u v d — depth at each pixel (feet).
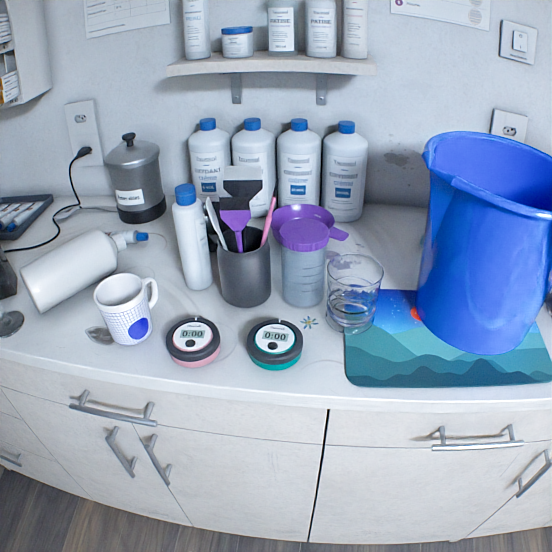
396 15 2.256
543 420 1.911
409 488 2.509
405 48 2.398
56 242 2.859
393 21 2.289
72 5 2.342
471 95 2.513
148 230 2.926
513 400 1.715
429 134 2.761
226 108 2.848
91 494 3.631
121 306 1.881
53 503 3.976
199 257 2.258
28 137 3.114
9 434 3.081
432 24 2.246
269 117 2.857
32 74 2.484
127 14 2.405
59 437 2.778
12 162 3.289
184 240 2.180
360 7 2.025
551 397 1.691
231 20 2.425
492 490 2.520
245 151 2.692
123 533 3.806
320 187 3.157
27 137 3.114
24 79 2.405
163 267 2.577
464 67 2.394
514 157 1.967
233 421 2.162
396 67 2.497
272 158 2.795
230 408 2.083
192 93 2.796
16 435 3.038
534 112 2.466
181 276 2.503
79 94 2.845
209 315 2.236
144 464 2.754
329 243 2.742
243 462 2.470
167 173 3.235
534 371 1.816
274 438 2.223
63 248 2.242
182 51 2.595
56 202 3.382
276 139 2.958
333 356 1.997
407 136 2.800
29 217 3.054
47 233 2.969
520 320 1.760
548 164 1.818
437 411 1.803
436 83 2.514
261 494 2.789
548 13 1.967
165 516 3.581
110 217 3.102
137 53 2.617
